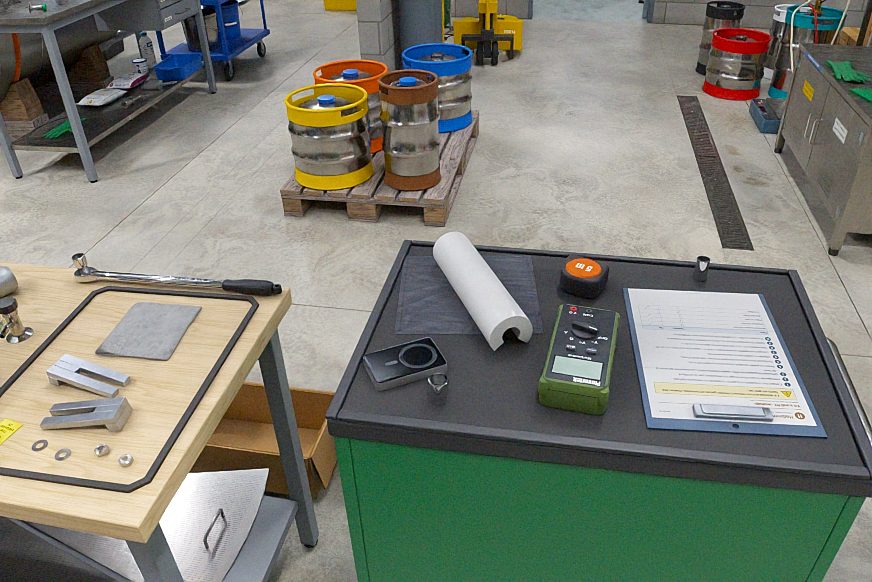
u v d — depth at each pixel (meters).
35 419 1.113
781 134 3.837
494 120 4.387
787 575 0.925
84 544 1.601
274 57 5.715
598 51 5.665
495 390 0.940
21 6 3.481
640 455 0.840
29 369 1.218
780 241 3.089
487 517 0.965
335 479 2.019
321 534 1.862
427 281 1.163
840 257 2.968
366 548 1.061
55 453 1.051
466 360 0.993
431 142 3.162
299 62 5.570
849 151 2.855
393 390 0.944
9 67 3.956
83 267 1.435
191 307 1.361
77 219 3.407
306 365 2.448
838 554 1.763
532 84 4.972
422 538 1.020
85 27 4.548
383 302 1.110
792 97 3.666
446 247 1.157
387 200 3.225
